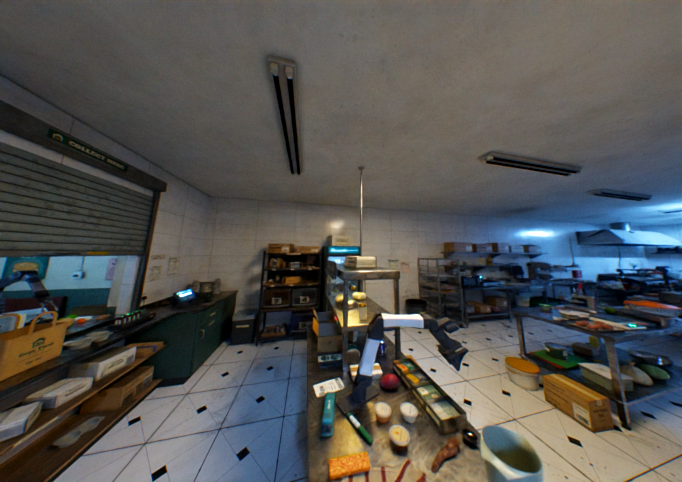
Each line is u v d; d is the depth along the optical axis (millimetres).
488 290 4161
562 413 1491
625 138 1460
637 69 918
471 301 3793
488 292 4153
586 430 1348
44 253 1118
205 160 1860
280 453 1178
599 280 5108
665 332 1576
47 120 1154
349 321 1079
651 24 738
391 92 1059
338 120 1286
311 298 2820
